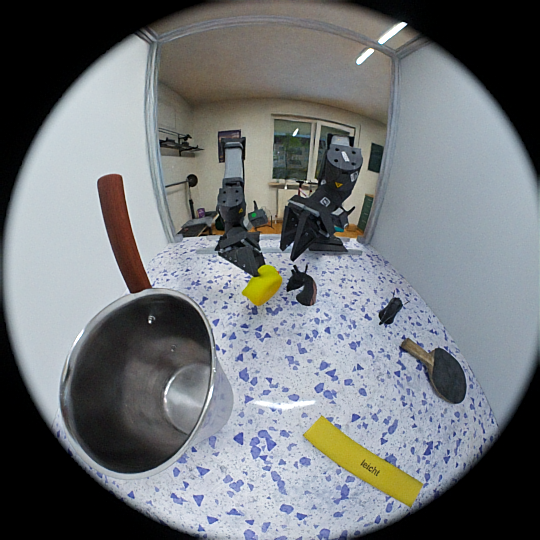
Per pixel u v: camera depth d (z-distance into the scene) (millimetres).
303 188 2710
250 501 64
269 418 186
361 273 536
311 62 669
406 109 292
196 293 420
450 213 281
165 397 183
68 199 141
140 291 150
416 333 308
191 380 224
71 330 158
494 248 148
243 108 1637
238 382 237
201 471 94
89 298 236
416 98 219
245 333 328
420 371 221
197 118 1627
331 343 312
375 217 681
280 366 269
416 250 452
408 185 440
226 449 135
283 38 375
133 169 357
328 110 1674
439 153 253
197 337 194
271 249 618
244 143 396
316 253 642
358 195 2673
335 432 158
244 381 240
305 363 275
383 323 349
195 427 58
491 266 160
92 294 248
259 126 1867
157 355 192
